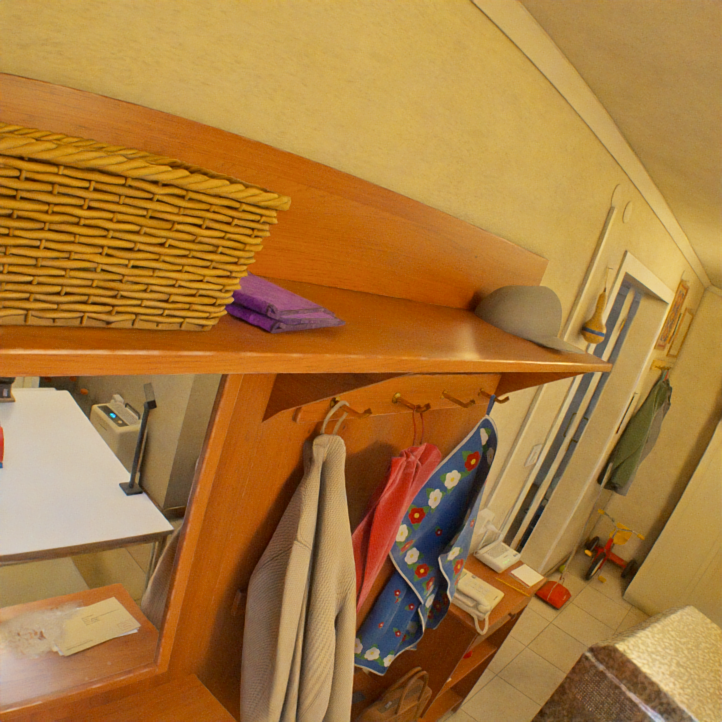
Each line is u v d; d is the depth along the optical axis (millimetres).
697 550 3634
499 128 1112
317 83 751
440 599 1801
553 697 1825
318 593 1041
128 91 567
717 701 1488
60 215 340
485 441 1541
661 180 1768
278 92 714
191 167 580
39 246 342
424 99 918
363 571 1235
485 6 887
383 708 1538
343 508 1075
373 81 821
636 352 3199
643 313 3163
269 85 699
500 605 1948
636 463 3520
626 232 1978
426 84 904
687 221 2216
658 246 2415
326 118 795
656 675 1575
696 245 2682
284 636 992
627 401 3242
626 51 899
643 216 2065
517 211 1314
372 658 1699
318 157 821
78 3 465
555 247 1557
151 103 596
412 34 824
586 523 3606
